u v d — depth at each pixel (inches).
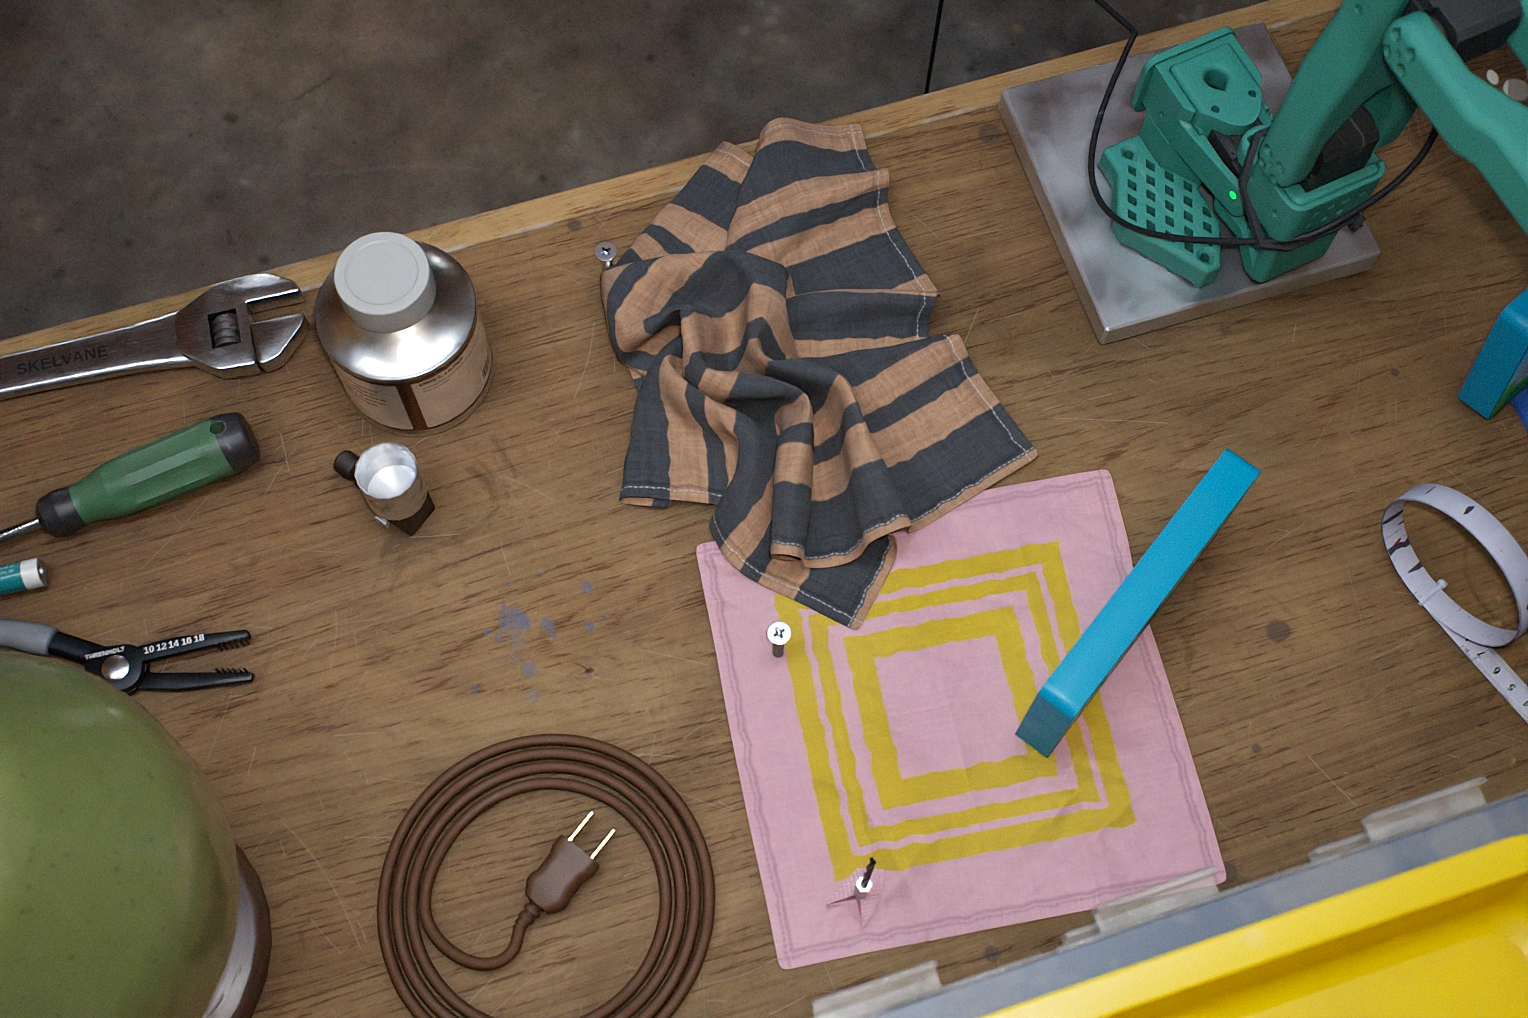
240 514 33.42
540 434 34.15
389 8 81.25
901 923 30.60
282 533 33.28
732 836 31.18
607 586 32.96
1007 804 31.43
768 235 34.94
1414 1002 20.58
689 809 31.21
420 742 31.76
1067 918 30.71
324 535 33.28
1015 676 32.33
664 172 36.52
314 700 32.03
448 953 30.05
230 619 32.61
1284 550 33.44
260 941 29.75
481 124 78.88
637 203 36.21
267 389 34.44
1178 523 30.27
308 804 31.30
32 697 23.25
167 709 31.93
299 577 32.95
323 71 79.85
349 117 78.92
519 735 31.83
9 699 22.91
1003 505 33.65
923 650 32.49
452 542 33.26
